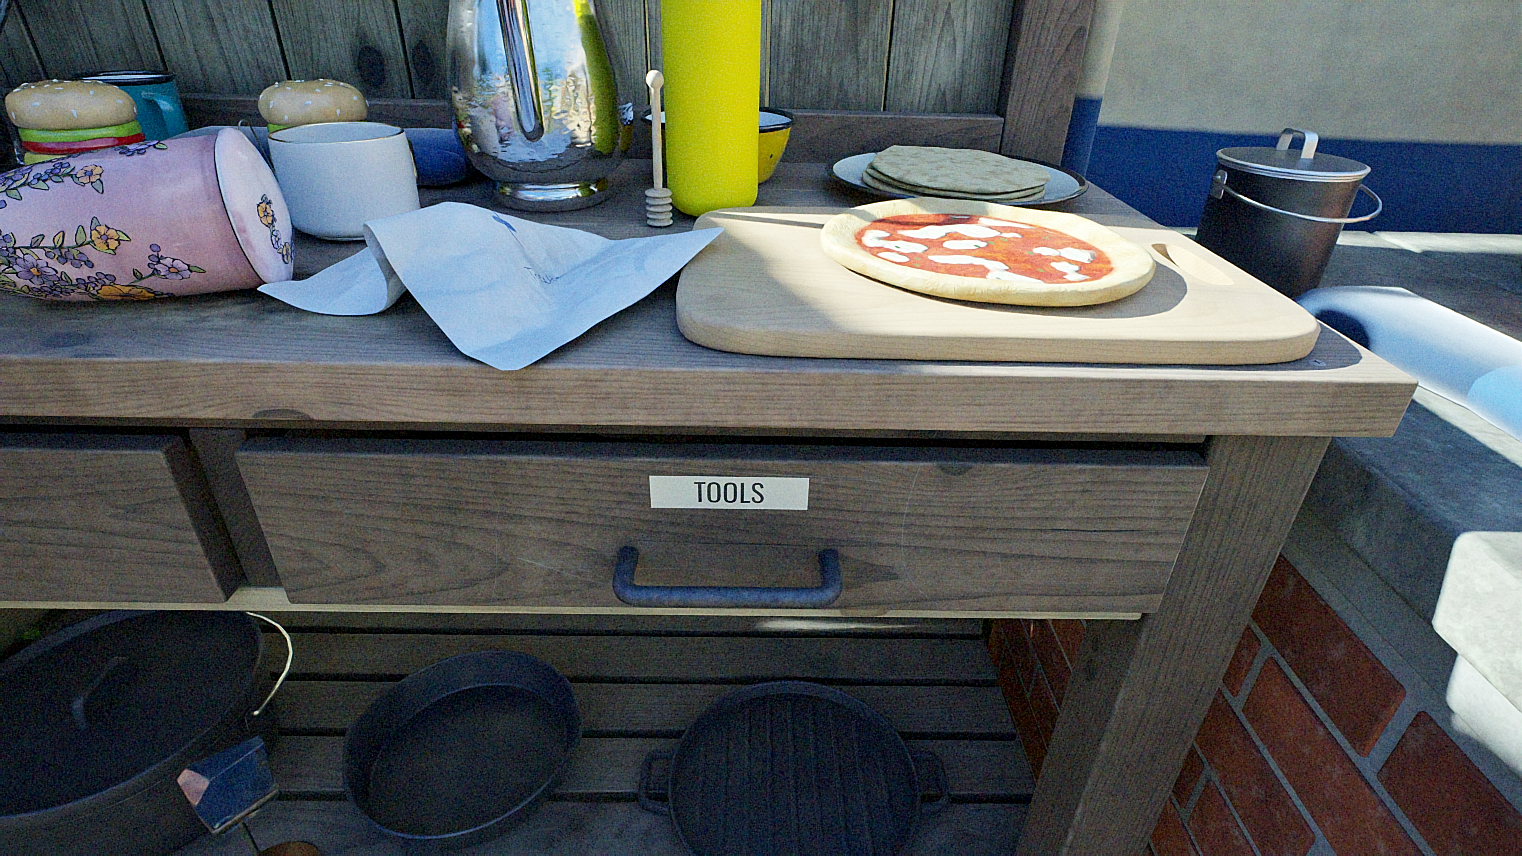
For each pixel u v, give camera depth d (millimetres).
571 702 921
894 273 439
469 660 974
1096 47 949
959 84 835
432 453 430
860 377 395
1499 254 889
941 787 859
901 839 822
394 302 436
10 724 780
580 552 464
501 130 579
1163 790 606
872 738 931
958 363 404
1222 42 949
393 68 819
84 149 570
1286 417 410
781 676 1019
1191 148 1011
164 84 742
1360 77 957
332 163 517
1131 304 438
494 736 920
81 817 708
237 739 810
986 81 833
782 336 397
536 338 406
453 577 472
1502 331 681
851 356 402
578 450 437
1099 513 455
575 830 827
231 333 412
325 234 541
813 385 397
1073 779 628
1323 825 546
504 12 513
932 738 957
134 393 394
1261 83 968
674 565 470
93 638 883
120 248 402
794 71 825
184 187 403
